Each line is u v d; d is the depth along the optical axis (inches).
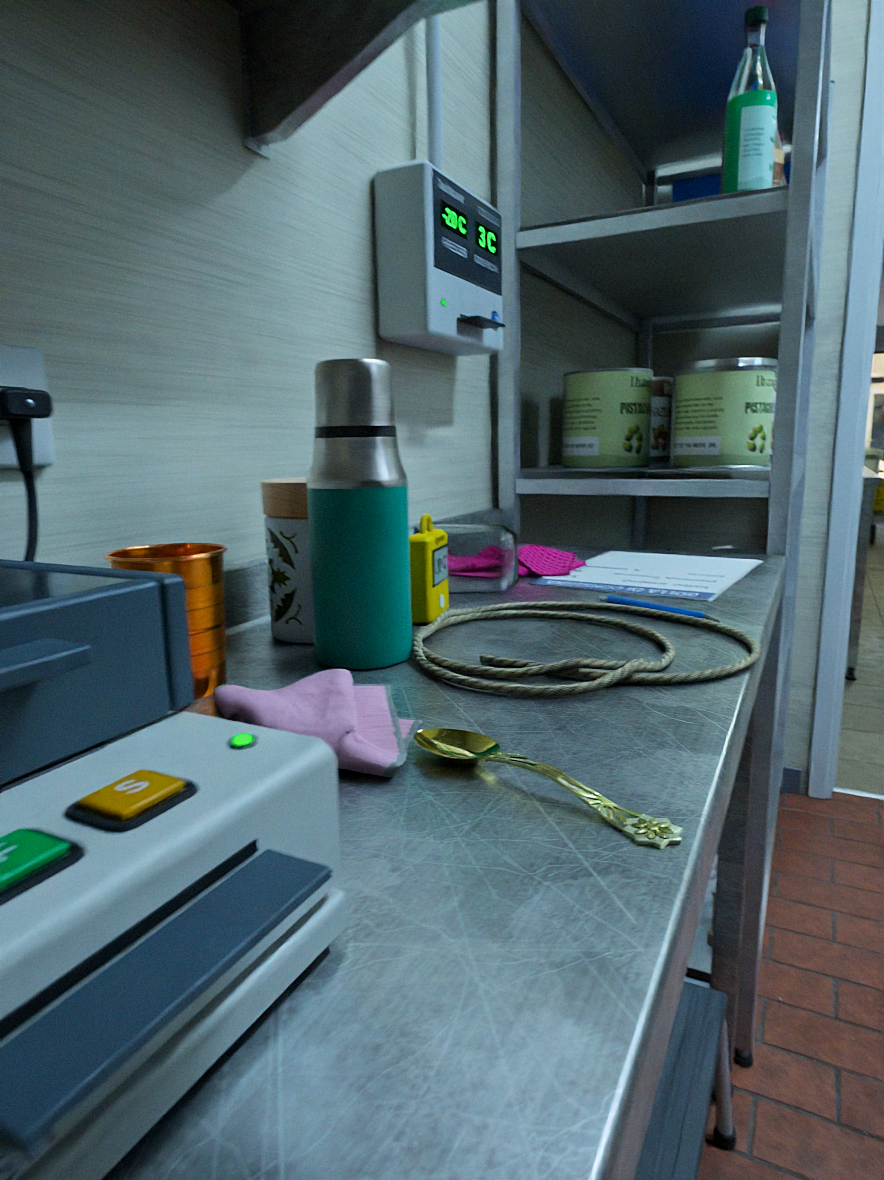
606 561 40.84
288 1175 6.82
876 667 136.18
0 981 5.54
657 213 43.40
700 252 55.44
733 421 46.76
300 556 24.52
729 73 60.69
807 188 39.60
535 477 56.88
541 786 14.42
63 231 21.56
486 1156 6.96
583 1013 8.68
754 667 22.10
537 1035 8.37
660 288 68.32
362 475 20.99
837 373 79.16
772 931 63.99
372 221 35.85
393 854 12.13
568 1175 6.77
